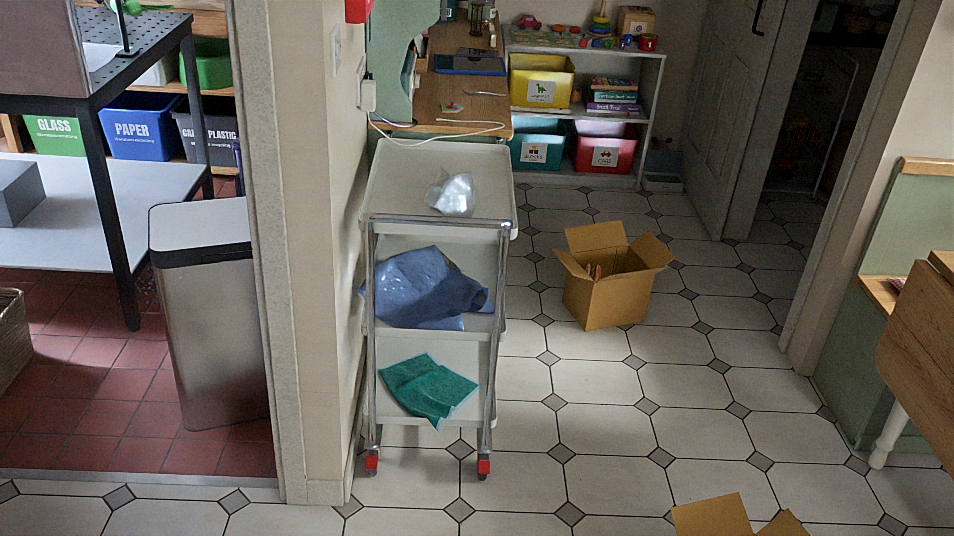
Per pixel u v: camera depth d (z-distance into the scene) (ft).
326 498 6.856
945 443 6.217
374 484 7.171
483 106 7.744
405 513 6.911
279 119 4.935
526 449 7.682
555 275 10.482
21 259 8.599
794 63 10.209
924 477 7.724
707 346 9.343
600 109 12.305
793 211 12.649
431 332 6.371
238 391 7.490
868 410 7.752
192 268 6.608
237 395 7.512
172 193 10.151
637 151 12.875
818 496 7.415
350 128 6.104
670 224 11.969
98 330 8.817
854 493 7.479
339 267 5.875
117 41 8.755
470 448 7.642
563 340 9.251
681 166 13.296
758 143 10.837
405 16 6.701
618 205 12.405
